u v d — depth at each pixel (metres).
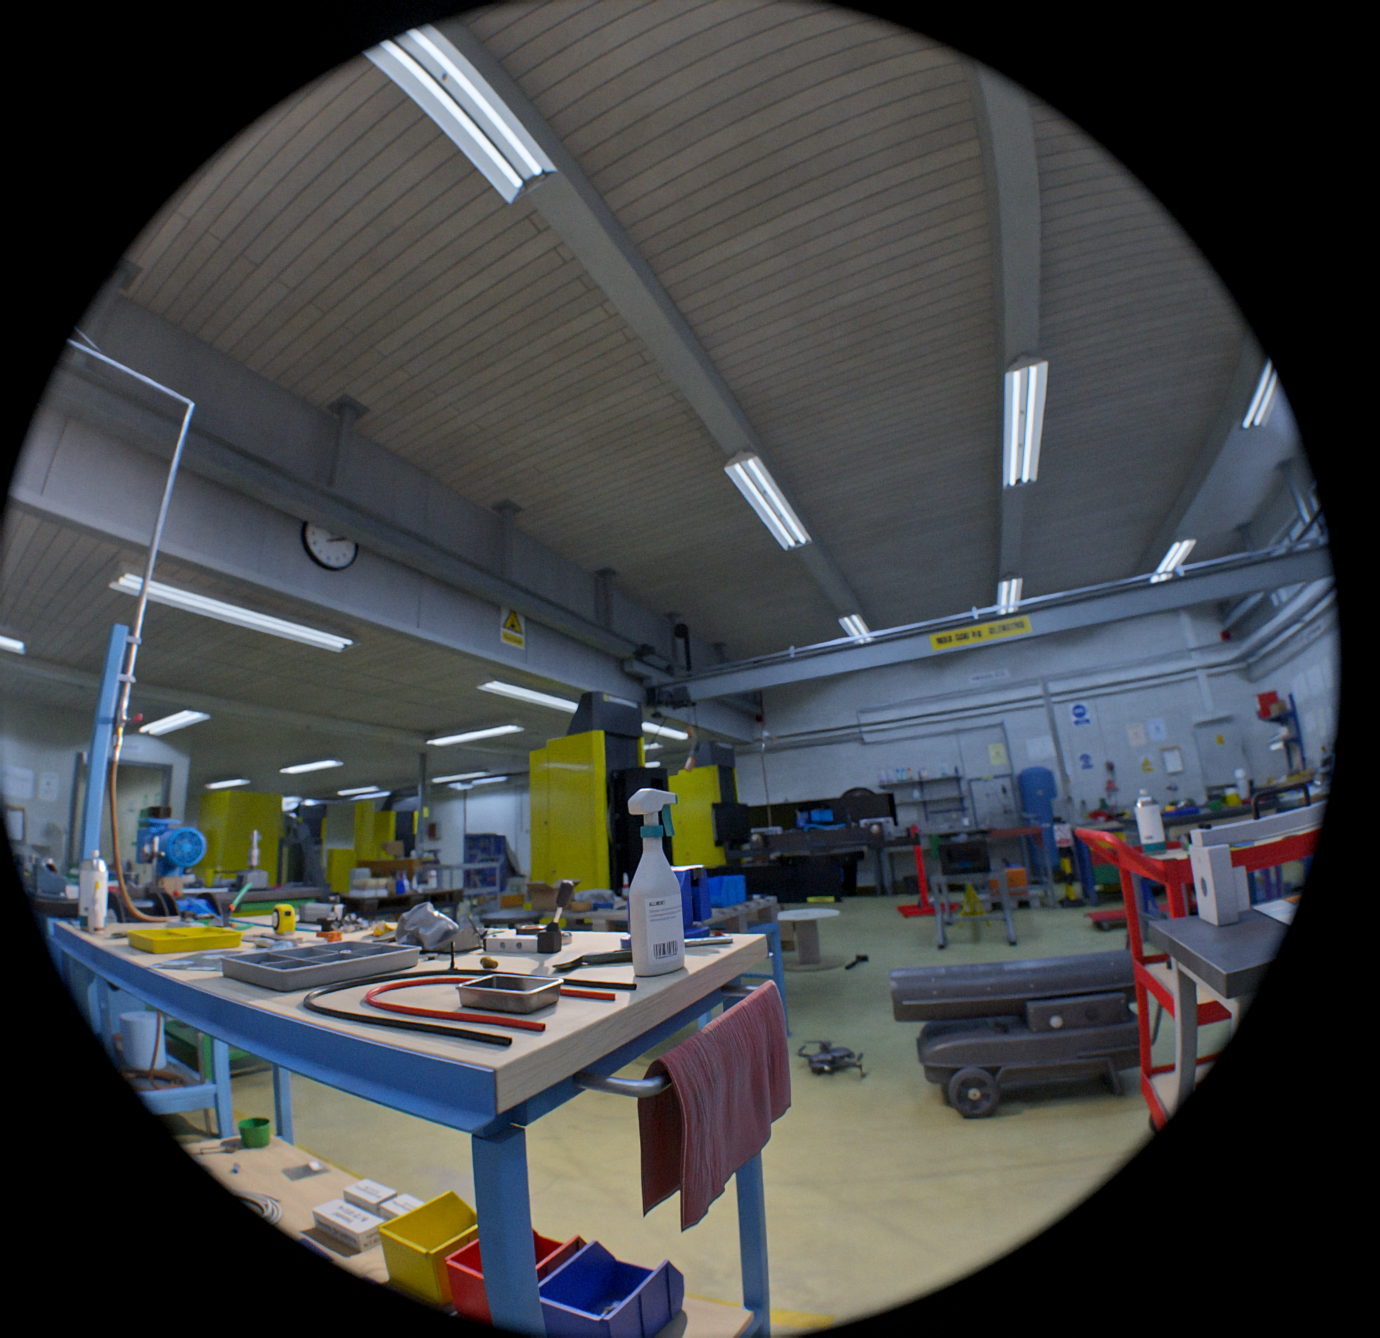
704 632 8.813
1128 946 2.119
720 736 9.635
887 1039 2.746
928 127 2.318
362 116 2.110
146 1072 1.810
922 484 5.297
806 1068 2.501
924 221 2.812
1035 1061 1.844
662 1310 0.779
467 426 4.182
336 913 1.397
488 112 1.947
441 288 3.059
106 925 1.231
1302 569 4.126
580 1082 0.579
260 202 2.393
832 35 1.925
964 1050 1.943
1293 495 4.766
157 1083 1.759
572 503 5.257
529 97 2.158
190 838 2.132
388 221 2.636
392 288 3.016
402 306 3.139
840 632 9.239
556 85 2.120
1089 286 3.157
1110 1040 1.775
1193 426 4.437
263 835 6.903
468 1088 0.469
